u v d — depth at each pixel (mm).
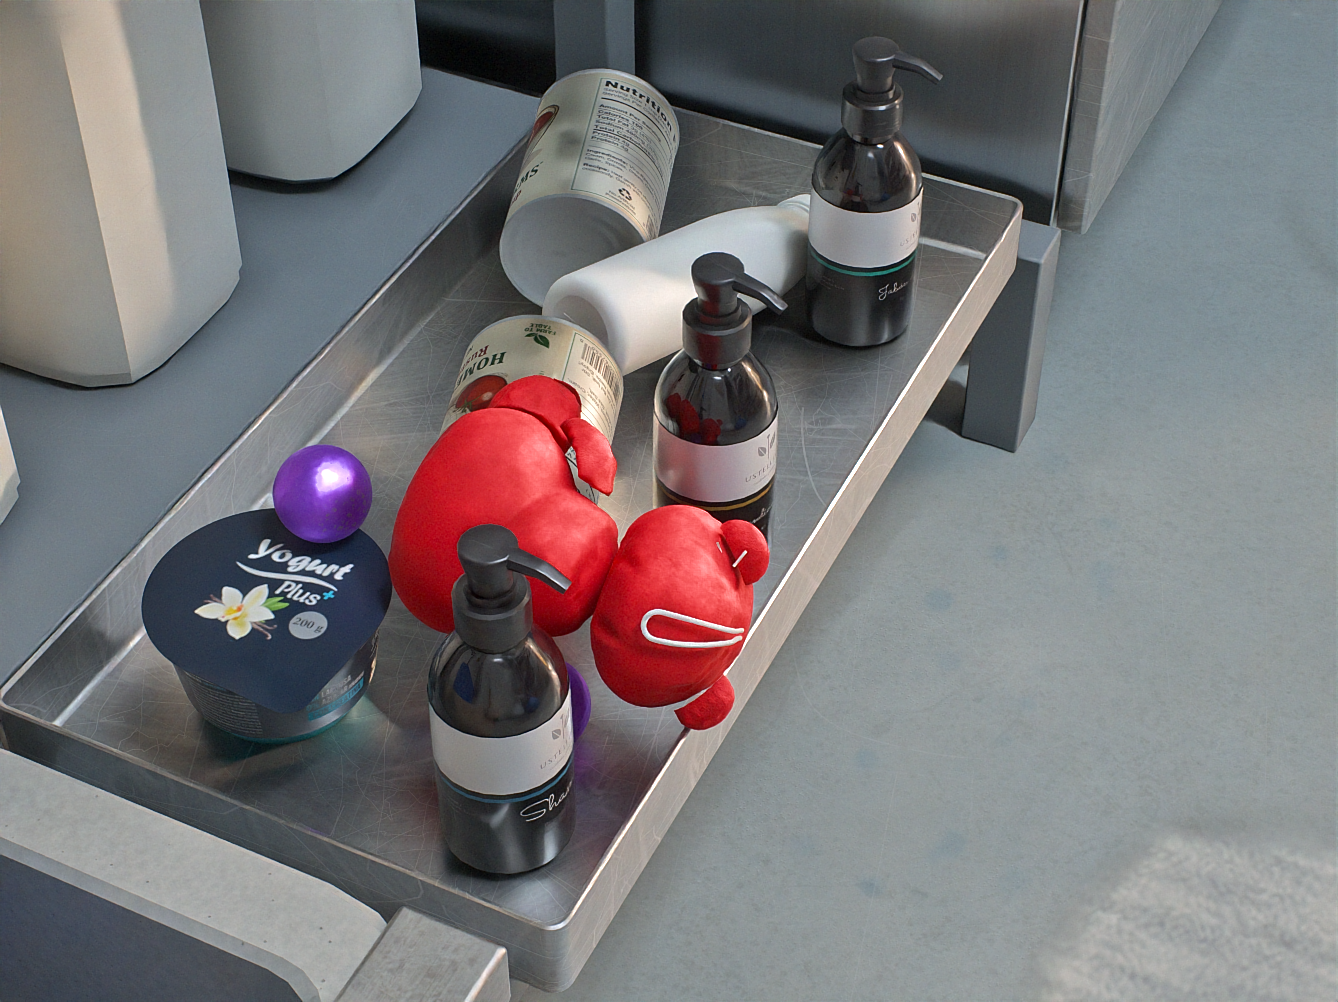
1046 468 1327
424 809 956
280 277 1201
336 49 1204
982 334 1291
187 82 1086
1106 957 1074
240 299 1187
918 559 1272
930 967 1070
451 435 935
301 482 963
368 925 782
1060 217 1282
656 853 1120
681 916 1092
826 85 1295
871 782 1153
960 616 1239
